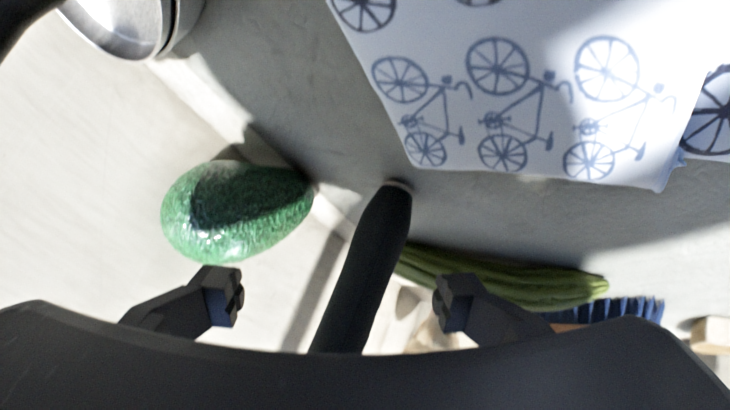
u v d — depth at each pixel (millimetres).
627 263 138
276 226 169
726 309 118
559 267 180
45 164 107
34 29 87
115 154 144
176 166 179
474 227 179
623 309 173
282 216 171
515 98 72
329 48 100
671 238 100
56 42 101
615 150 64
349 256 143
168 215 141
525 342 55
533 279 175
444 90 82
